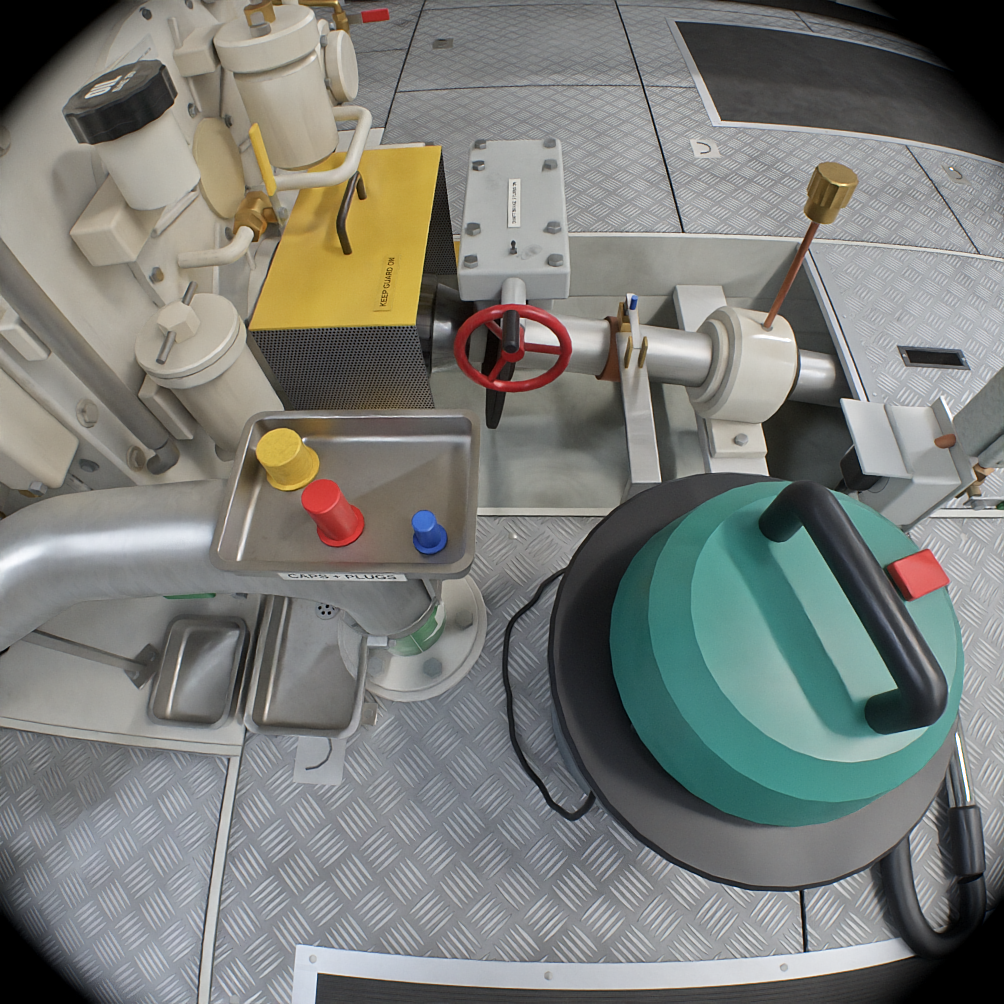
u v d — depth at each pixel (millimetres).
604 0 1647
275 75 542
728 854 332
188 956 543
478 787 621
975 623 671
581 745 368
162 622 728
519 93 1329
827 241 1022
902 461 446
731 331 854
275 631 702
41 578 406
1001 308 933
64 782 633
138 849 597
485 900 567
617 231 1050
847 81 1359
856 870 322
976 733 609
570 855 584
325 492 350
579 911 558
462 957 542
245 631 684
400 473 408
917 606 301
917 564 301
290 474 393
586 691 384
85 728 665
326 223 715
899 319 922
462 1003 520
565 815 497
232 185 660
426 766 634
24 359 403
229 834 609
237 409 551
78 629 727
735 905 550
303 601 729
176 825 610
